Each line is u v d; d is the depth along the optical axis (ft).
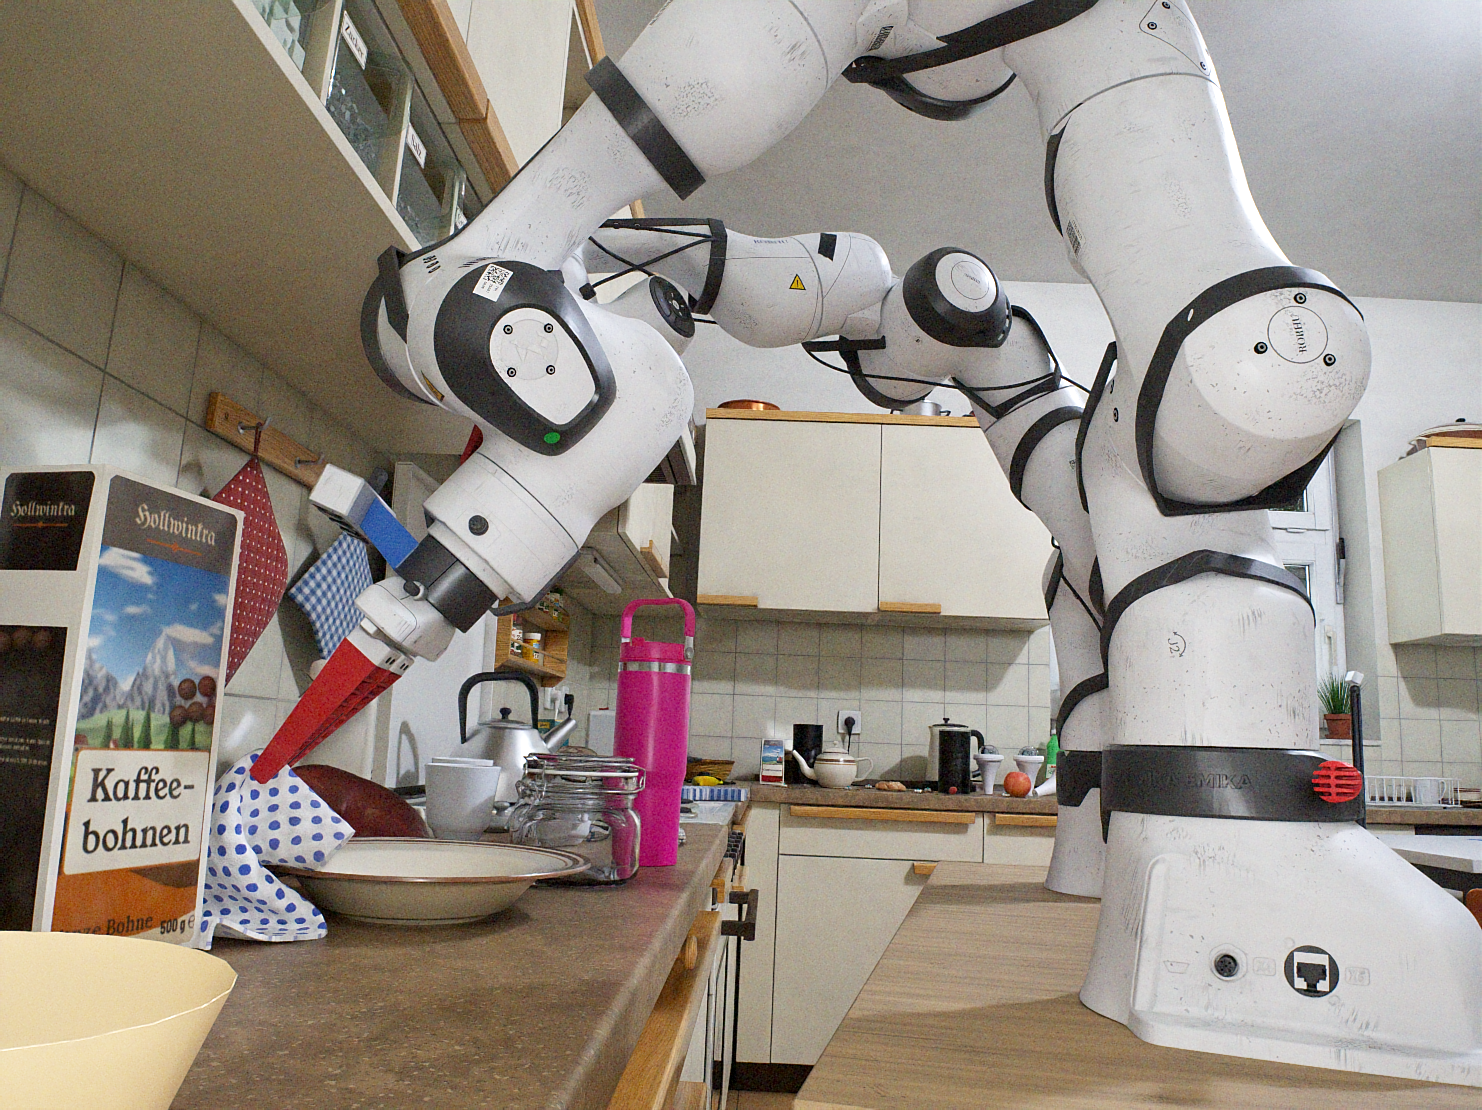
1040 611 11.115
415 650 1.968
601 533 7.533
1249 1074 1.406
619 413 2.035
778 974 9.716
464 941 1.935
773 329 3.416
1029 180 10.641
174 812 1.650
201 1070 1.116
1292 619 1.746
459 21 3.341
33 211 2.882
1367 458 12.408
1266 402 1.583
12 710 1.468
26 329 2.885
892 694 12.070
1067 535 3.427
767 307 3.360
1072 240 2.040
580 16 5.177
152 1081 0.503
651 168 2.174
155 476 3.559
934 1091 1.309
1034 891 3.348
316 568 4.656
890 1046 1.509
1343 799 1.591
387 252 2.118
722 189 11.126
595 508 2.084
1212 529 1.969
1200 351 1.623
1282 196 10.621
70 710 1.453
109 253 3.242
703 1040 4.821
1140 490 1.982
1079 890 3.262
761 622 12.271
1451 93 8.742
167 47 2.242
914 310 3.389
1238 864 1.622
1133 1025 1.621
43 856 1.413
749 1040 9.620
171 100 2.443
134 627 1.570
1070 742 3.440
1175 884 1.657
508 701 8.541
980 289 3.347
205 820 1.726
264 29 2.227
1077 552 3.389
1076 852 3.322
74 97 2.431
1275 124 9.407
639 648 3.370
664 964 2.148
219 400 3.875
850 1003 9.647
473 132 3.441
